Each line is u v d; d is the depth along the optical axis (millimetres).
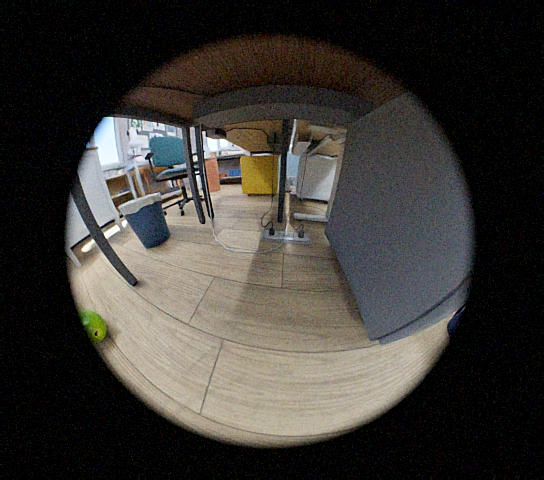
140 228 417
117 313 174
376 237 216
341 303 304
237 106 263
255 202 1299
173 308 263
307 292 348
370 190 234
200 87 183
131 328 163
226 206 1163
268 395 122
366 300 216
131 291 262
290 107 268
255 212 992
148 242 480
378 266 200
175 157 939
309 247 563
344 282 373
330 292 343
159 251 487
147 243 480
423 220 97
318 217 842
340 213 413
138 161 877
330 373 150
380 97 142
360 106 196
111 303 187
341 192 403
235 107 265
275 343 221
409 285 113
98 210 381
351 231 330
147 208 415
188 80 133
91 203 304
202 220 753
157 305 255
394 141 124
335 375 143
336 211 449
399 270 141
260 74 170
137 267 368
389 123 117
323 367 164
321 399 105
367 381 109
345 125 316
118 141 725
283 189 666
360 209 284
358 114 216
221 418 69
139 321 191
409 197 122
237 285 366
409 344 135
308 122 487
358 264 277
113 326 134
